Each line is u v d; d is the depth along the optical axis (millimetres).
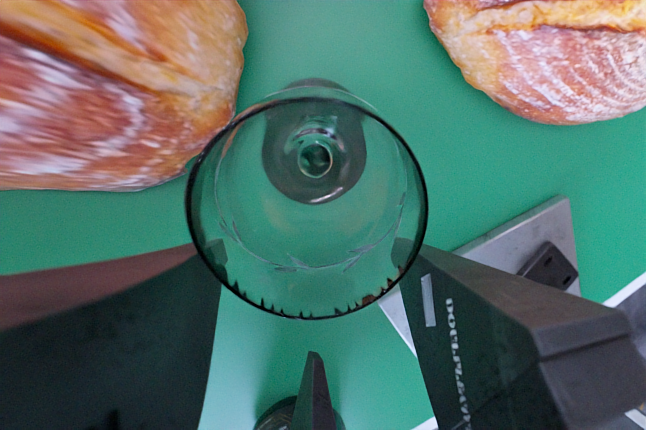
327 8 164
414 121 233
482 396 70
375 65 198
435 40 211
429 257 99
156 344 51
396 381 346
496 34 176
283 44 161
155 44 105
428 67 219
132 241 162
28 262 151
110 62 100
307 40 167
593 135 336
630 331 66
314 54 173
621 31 169
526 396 57
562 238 360
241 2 143
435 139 249
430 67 220
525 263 346
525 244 334
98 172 115
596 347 61
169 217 166
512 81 202
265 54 158
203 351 70
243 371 237
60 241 151
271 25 153
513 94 213
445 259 98
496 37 178
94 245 156
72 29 94
